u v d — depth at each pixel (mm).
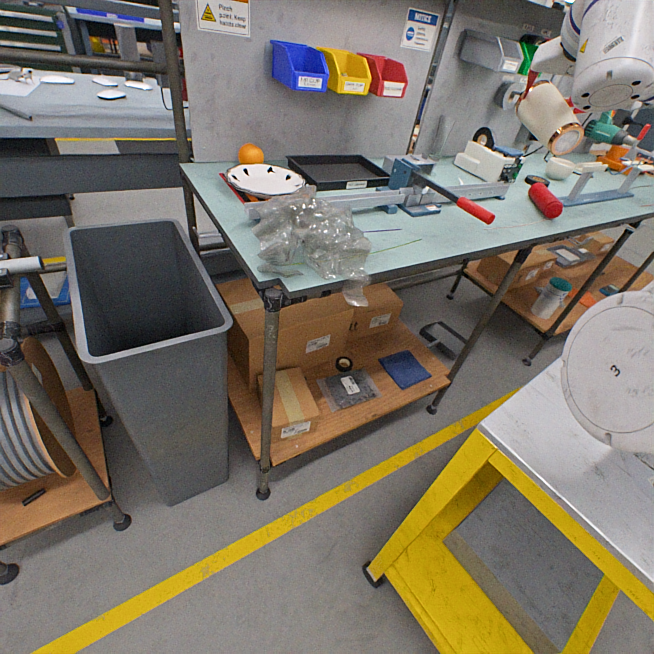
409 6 1015
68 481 983
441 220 981
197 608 991
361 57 962
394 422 1549
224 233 761
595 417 370
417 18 1048
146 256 1050
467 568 959
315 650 966
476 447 553
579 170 1166
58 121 1061
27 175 1110
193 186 897
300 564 1107
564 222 1126
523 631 865
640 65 475
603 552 444
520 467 500
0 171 1072
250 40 876
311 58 927
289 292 640
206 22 812
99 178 1211
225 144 1000
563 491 470
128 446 1288
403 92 1027
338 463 1370
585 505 460
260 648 952
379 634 1013
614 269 2499
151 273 1091
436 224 956
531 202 1218
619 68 481
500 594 887
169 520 1137
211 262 1730
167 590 1008
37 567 1000
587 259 2549
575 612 851
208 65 865
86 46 2999
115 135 1115
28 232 2120
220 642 948
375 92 1004
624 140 1602
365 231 854
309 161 1117
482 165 1290
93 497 964
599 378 371
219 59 869
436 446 1494
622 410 341
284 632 983
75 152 3045
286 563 1103
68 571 1004
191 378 797
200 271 868
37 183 1135
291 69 844
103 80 1414
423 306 2216
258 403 1228
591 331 389
